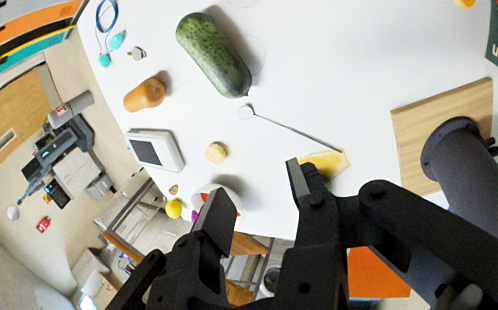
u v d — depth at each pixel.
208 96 0.300
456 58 0.126
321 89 0.236
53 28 0.782
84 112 1.867
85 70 1.354
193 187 0.500
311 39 0.198
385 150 0.254
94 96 1.564
